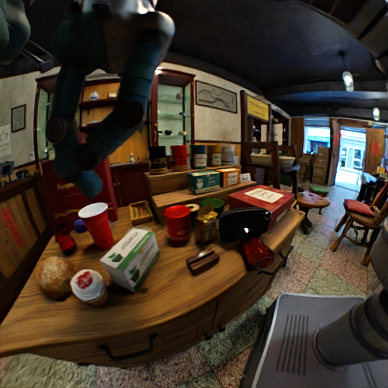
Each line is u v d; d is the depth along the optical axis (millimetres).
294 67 1441
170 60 1488
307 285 614
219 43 1252
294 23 489
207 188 473
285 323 281
